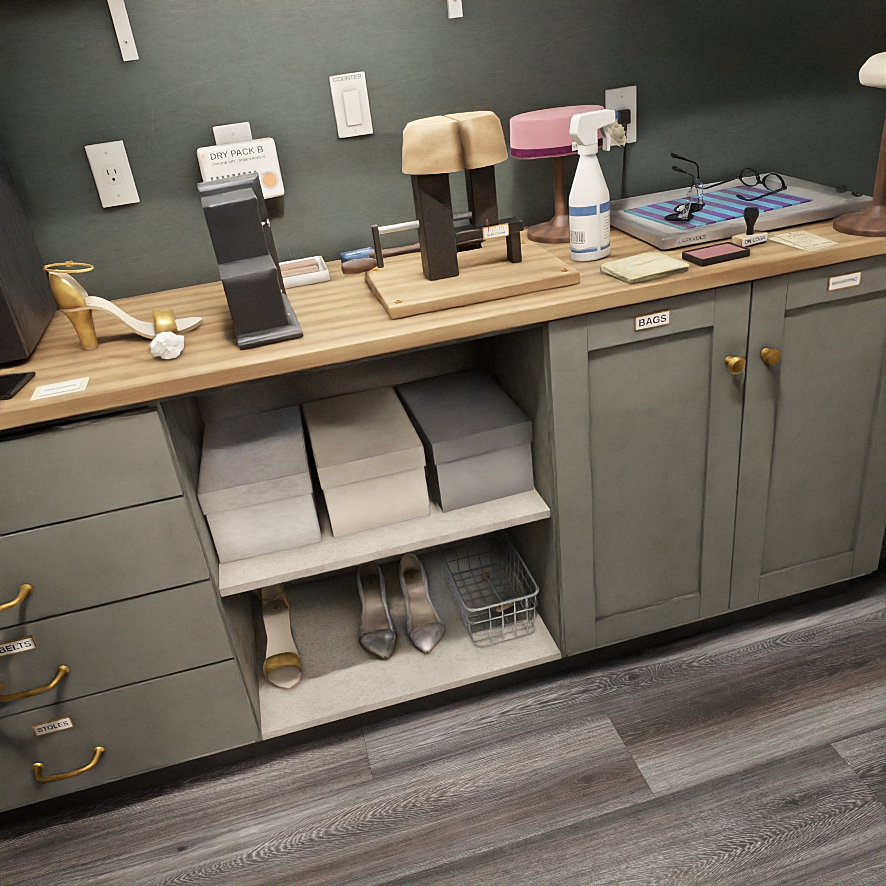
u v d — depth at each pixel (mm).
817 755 1557
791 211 1556
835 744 1575
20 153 1502
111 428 1252
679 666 1799
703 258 1415
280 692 1718
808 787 1499
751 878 1361
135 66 1486
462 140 1325
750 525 1678
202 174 1558
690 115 1787
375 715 1744
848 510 1741
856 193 1601
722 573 1719
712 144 1829
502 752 1648
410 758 1661
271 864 1485
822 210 1554
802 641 1823
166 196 1596
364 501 1546
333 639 1847
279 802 1602
